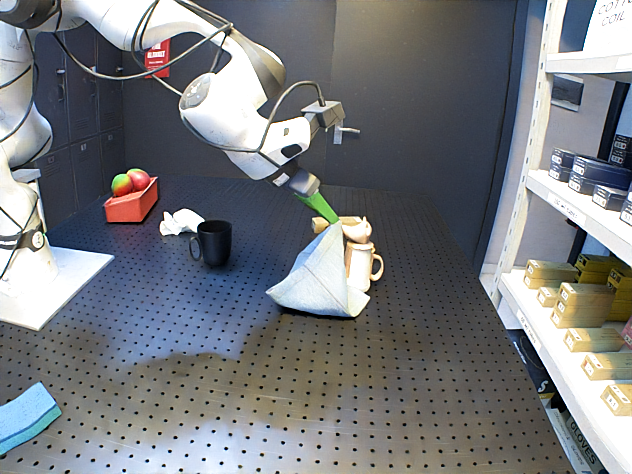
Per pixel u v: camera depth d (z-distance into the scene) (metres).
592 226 0.558
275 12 2.034
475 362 0.627
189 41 2.128
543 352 0.682
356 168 2.073
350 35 1.760
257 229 1.111
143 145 2.453
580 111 2.120
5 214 0.588
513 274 0.944
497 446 0.451
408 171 2.049
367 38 1.758
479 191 2.050
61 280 0.745
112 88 2.139
